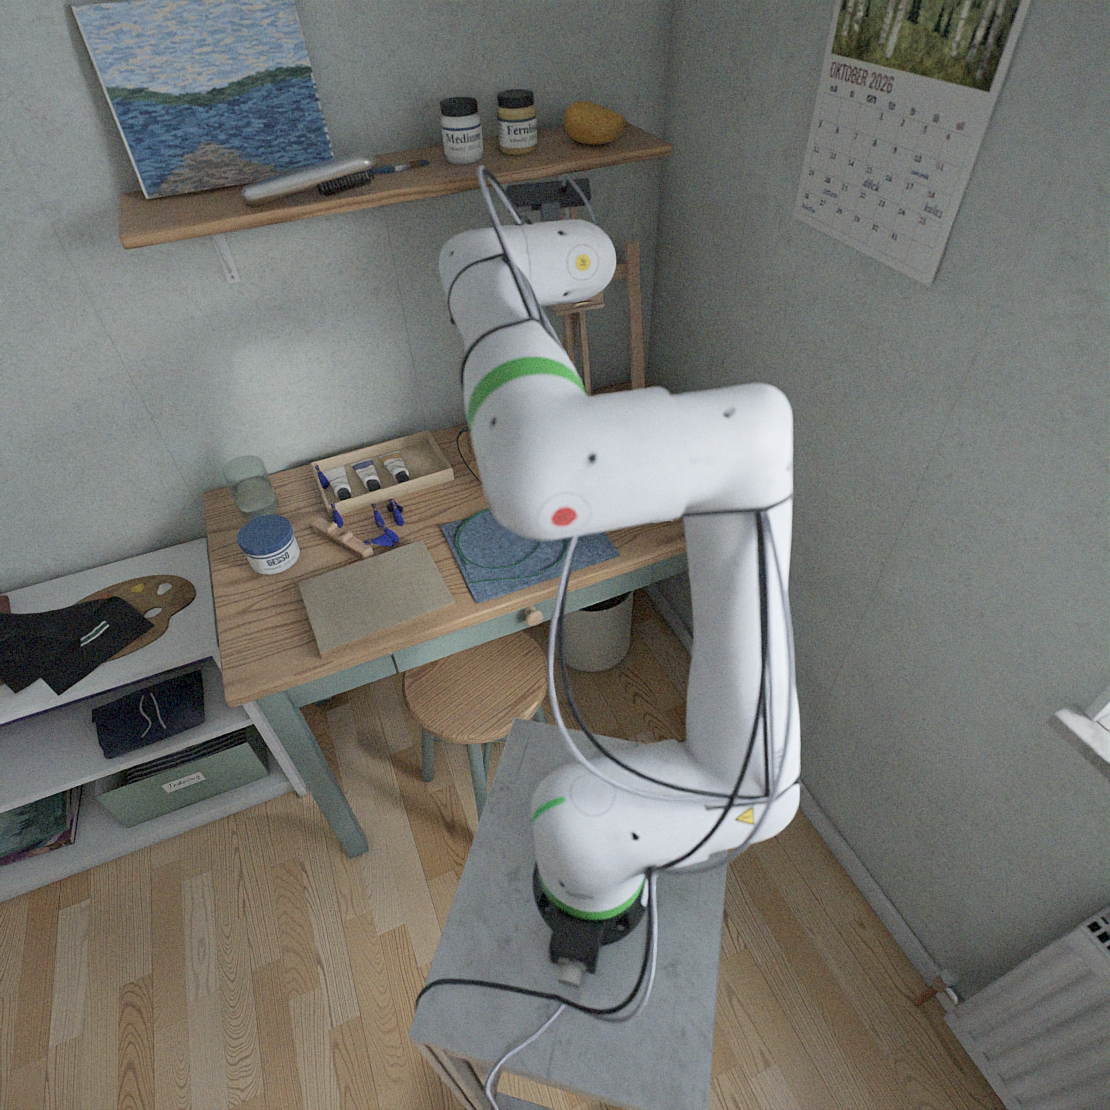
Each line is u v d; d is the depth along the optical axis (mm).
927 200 913
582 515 608
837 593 1346
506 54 1219
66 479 1388
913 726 1259
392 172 1157
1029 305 836
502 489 598
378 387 1529
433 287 1434
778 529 658
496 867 943
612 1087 770
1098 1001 951
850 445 1190
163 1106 1344
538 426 597
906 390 1045
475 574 1294
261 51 1059
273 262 1284
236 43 1044
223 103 1070
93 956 1537
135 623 1386
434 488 1484
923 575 1126
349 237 1309
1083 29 702
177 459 1452
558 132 1296
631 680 2007
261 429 1483
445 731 1384
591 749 1064
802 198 1114
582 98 1315
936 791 1255
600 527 632
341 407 1524
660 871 724
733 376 1449
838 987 1448
